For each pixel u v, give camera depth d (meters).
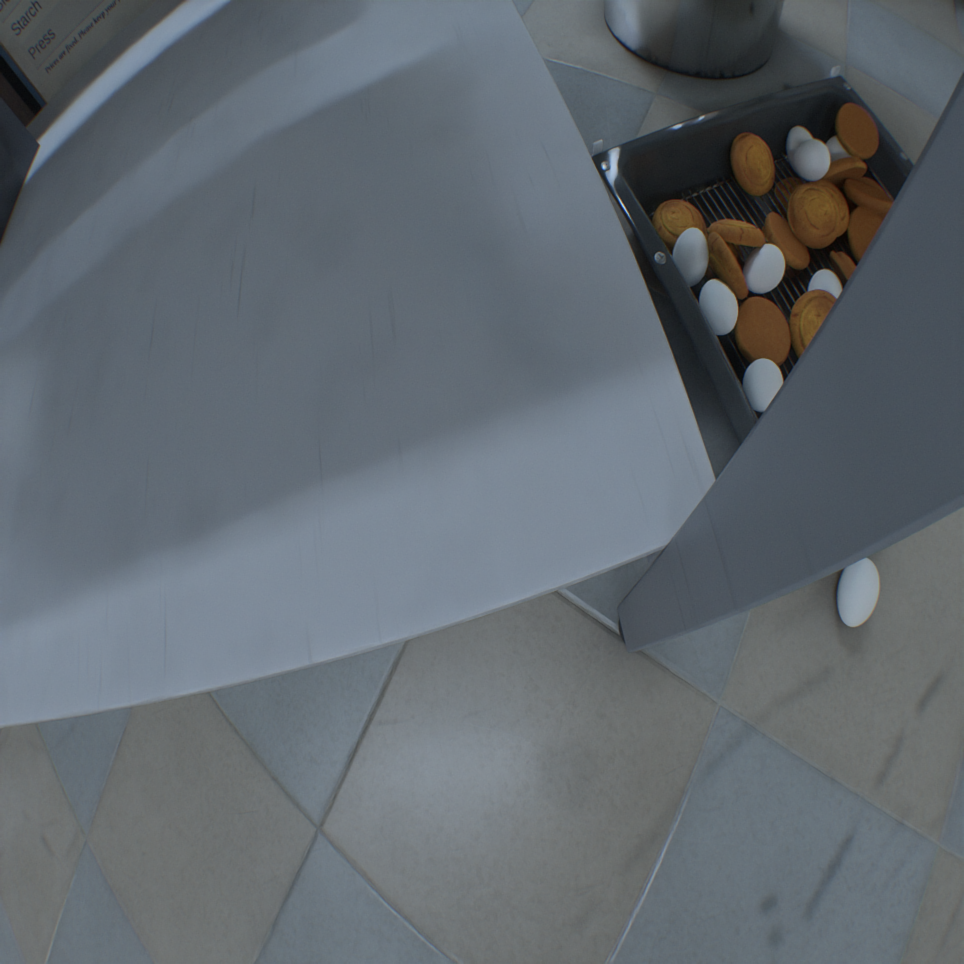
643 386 0.238
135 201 0.415
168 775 0.456
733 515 0.132
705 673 0.391
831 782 0.333
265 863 0.410
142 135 0.468
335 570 0.242
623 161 0.485
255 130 0.390
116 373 0.334
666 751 0.379
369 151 0.338
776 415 0.097
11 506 0.328
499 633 0.440
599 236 0.271
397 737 0.429
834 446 0.076
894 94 0.542
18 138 0.575
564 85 0.649
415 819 0.403
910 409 0.054
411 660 0.448
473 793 0.401
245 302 0.317
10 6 0.603
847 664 0.359
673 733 0.382
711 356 0.397
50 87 0.794
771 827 0.336
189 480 0.281
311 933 0.382
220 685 0.237
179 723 0.473
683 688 0.392
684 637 0.404
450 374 0.262
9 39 0.652
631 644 0.364
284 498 0.261
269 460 0.271
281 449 0.271
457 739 0.418
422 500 0.244
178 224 0.374
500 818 0.390
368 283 0.295
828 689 0.358
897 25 0.594
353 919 0.381
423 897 0.379
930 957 0.249
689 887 0.338
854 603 0.344
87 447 0.318
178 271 0.351
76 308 0.386
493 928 0.360
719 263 0.434
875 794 0.317
